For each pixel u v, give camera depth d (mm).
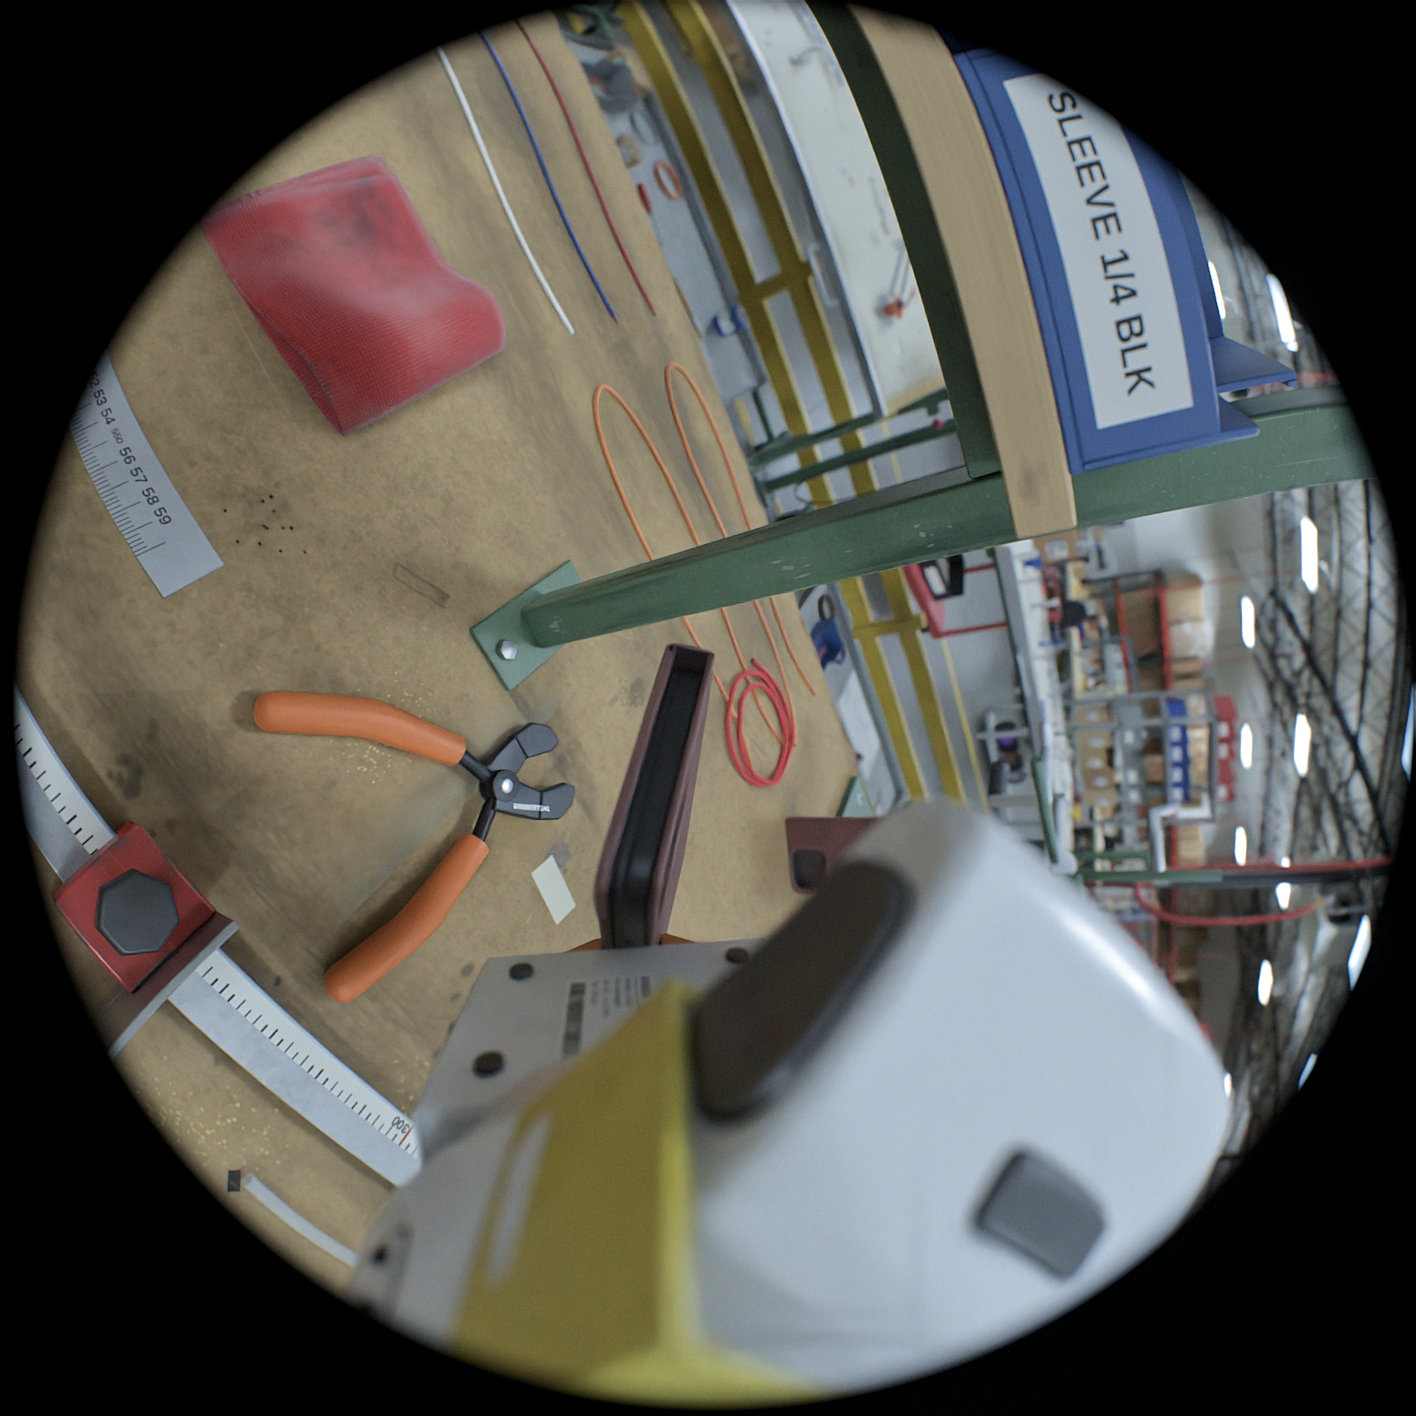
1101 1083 58
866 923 61
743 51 1199
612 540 463
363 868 288
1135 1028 61
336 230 288
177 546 231
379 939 275
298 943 258
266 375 265
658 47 1860
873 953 57
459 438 357
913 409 1878
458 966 323
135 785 211
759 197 2069
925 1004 53
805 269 2147
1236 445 178
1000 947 57
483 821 333
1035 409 142
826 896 71
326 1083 247
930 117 116
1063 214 121
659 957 160
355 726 276
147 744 217
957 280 134
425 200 343
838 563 268
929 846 64
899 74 112
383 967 272
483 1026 126
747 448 2484
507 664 368
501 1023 128
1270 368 160
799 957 67
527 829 372
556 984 146
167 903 181
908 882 63
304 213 272
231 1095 222
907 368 1599
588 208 474
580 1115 61
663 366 542
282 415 271
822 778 730
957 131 115
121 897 169
